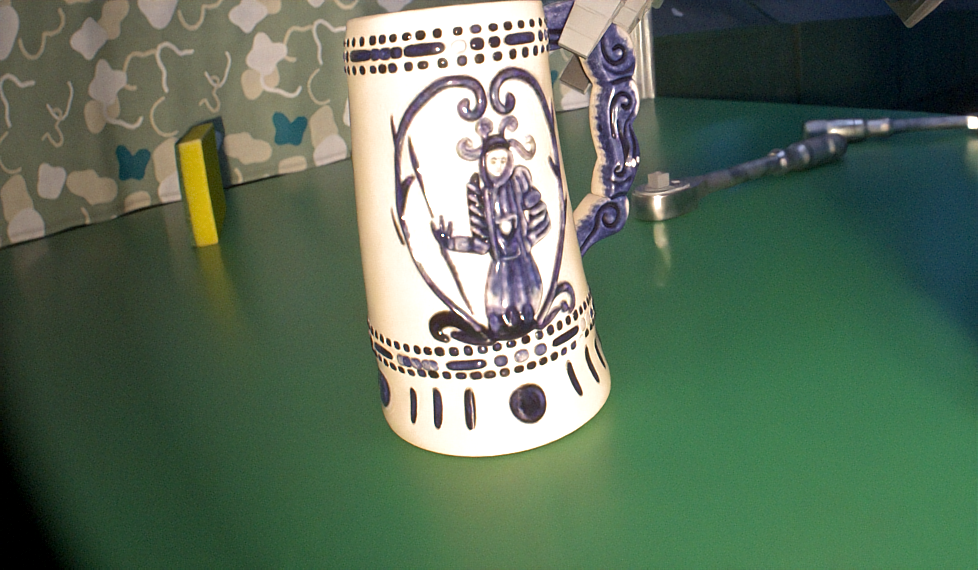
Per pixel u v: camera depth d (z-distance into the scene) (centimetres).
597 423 28.5
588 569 19.8
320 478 22.7
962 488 23.5
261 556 17.6
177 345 31.7
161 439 22.6
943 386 30.7
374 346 26.3
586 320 29.1
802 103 185.9
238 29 71.1
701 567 20.1
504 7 25.0
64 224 52.3
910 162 72.8
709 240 51.7
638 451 26.6
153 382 27.2
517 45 25.6
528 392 26.0
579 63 34.3
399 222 24.1
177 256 46.6
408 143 23.7
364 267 25.8
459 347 24.8
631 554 20.7
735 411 29.5
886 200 59.9
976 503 22.6
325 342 34.4
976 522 21.6
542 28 27.3
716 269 46.0
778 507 23.1
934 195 60.8
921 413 28.7
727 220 56.2
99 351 29.0
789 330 37.1
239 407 26.6
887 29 226.8
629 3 35.9
